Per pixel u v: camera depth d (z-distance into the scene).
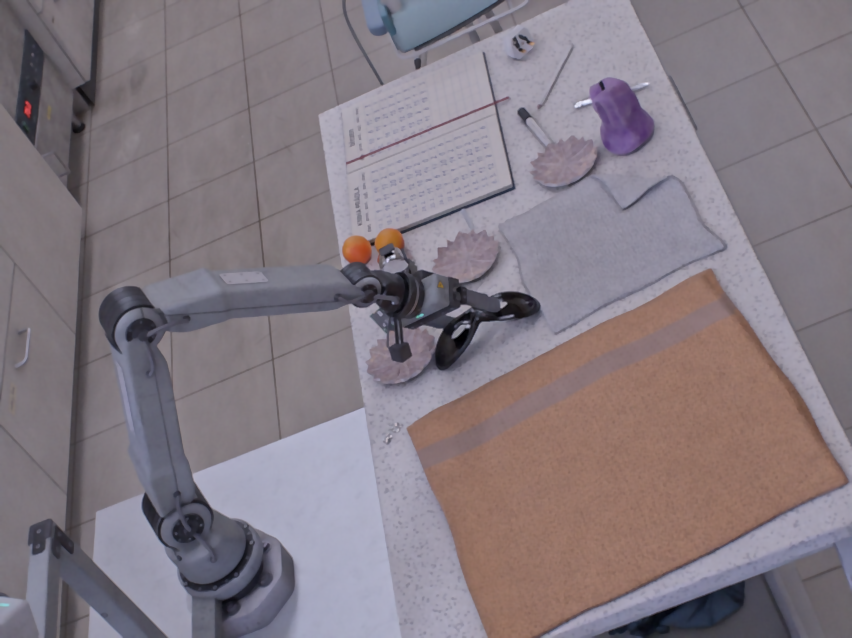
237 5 5.215
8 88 4.464
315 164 4.348
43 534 1.783
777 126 3.639
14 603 1.516
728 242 2.180
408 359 2.279
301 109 4.582
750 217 3.464
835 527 1.783
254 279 2.005
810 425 1.884
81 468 3.843
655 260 2.210
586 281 2.240
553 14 2.770
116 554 2.457
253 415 3.709
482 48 2.790
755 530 1.826
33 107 4.600
